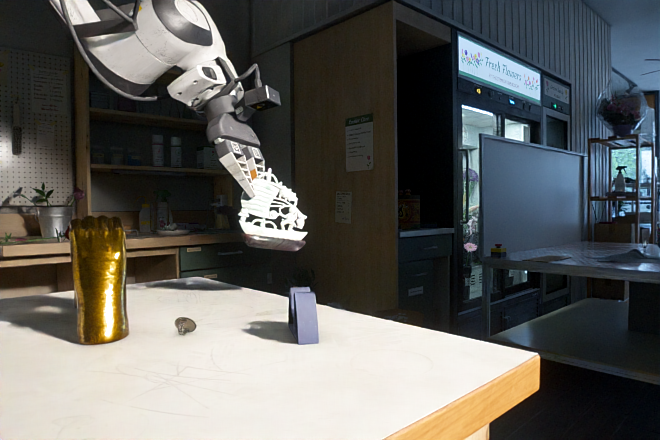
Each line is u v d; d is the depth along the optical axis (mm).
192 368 419
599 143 4249
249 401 346
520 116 3265
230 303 710
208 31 686
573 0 3977
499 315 3105
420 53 2816
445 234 2639
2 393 357
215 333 538
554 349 2467
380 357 446
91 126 2508
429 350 465
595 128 4387
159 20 624
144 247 2051
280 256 3031
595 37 4367
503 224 2922
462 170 2759
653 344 2498
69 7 623
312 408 333
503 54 3066
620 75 6489
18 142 2240
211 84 687
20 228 2277
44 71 2324
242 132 729
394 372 404
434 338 507
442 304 2734
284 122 2950
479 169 2716
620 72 6379
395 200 2318
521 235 3093
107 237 539
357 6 2427
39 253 1765
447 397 348
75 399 348
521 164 3075
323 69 2684
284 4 2915
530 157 3164
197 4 740
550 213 3403
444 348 471
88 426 304
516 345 2582
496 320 3081
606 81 4606
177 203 2861
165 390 367
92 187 2519
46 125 2339
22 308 677
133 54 650
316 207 2772
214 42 728
